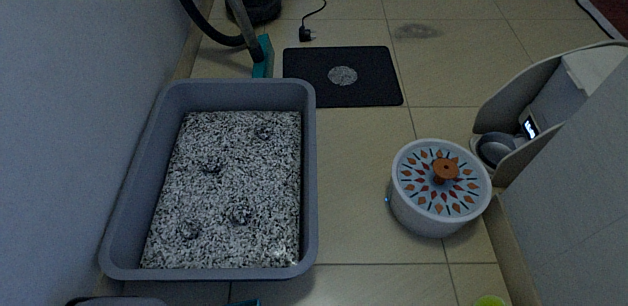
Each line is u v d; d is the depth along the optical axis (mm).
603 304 461
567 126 523
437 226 669
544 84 765
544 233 576
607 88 453
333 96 994
